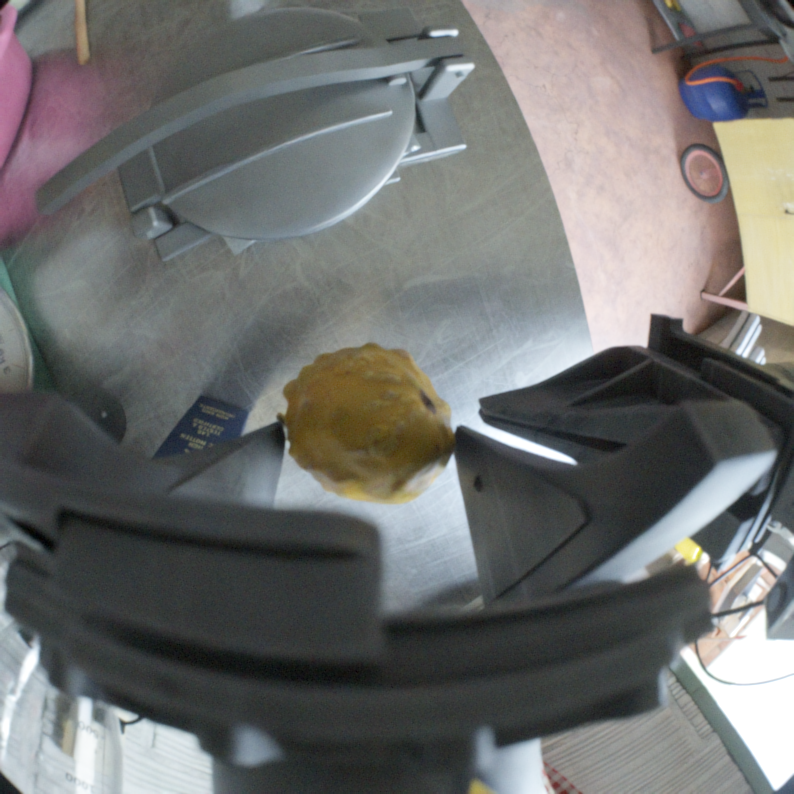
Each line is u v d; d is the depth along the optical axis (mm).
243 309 264
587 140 1038
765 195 729
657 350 146
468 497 129
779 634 54
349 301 278
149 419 275
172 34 160
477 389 324
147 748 236
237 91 136
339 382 123
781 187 629
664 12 625
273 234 216
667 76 945
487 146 253
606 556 52
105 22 123
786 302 851
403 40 198
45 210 124
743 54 536
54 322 226
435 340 302
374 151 207
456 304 295
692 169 1060
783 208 670
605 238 1184
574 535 62
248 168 195
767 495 75
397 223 264
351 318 283
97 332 240
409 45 160
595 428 125
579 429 129
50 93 139
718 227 1265
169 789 195
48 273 210
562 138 1026
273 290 264
